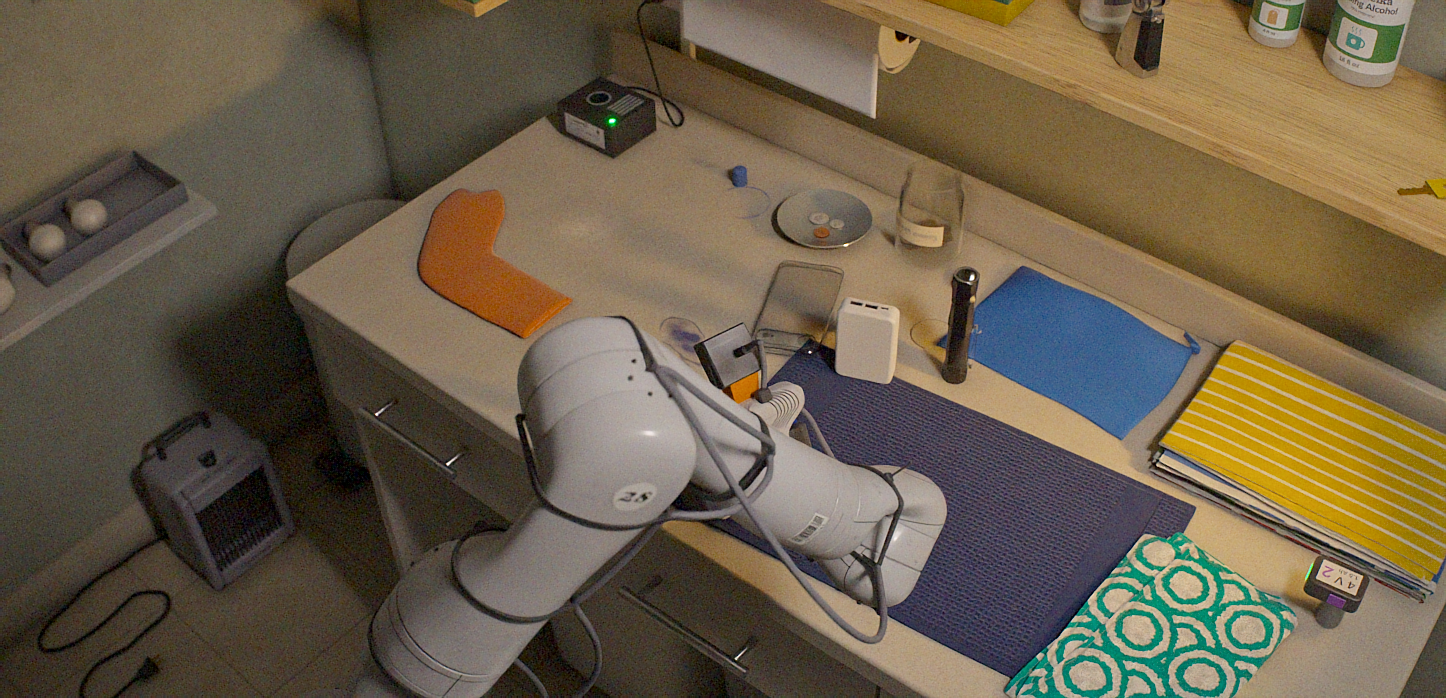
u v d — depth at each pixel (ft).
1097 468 4.669
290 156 7.995
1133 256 5.167
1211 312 5.058
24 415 7.157
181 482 7.544
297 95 7.844
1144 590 4.214
